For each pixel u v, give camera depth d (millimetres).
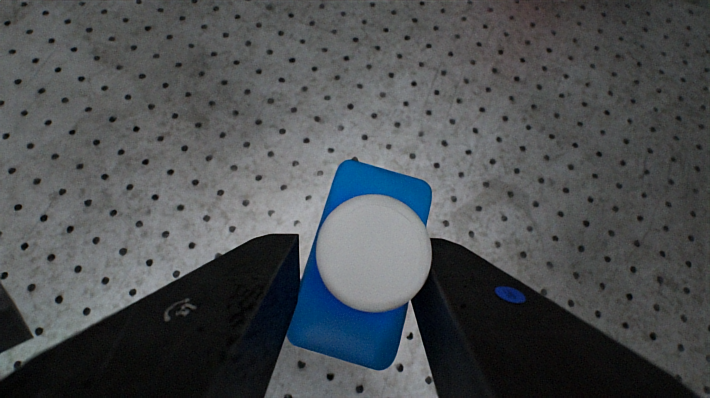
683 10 337
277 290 77
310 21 304
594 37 320
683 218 274
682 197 279
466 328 58
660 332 247
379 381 226
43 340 220
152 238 242
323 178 264
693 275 261
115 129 264
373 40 303
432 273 78
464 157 277
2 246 234
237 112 279
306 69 290
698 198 280
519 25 319
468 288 72
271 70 287
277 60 291
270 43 295
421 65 304
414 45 304
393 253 77
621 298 253
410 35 307
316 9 308
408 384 227
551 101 297
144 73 279
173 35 291
